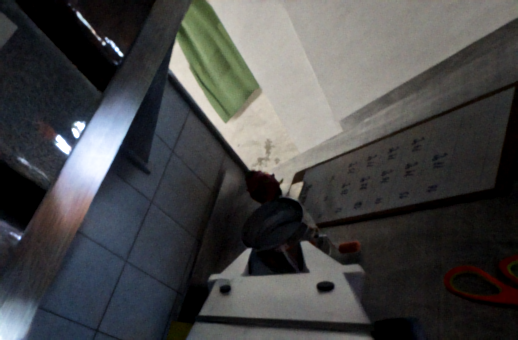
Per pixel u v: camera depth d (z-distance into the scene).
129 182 0.552
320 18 0.957
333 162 0.498
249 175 0.599
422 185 0.349
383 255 0.355
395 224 0.359
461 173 0.318
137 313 0.556
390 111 0.446
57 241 0.171
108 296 0.515
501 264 0.256
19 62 0.209
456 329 0.266
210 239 0.679
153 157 0.594
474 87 0.352
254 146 1.788
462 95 0.360
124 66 0.206
